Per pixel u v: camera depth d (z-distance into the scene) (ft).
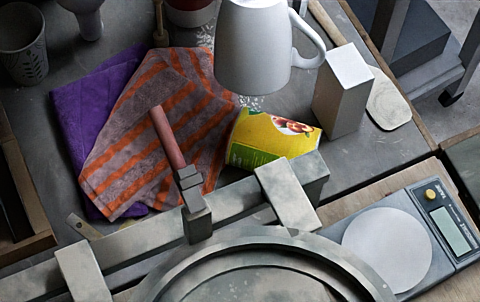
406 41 6.062
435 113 7.008
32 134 3.567
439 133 6.928
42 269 2.426
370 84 3.244
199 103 3.400
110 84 3.532
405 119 3.605
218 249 2.312
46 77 3.688
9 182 3.327
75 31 3.793
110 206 3.339
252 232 2.383
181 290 2.307
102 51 3.749
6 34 3.552
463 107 7.040
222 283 3.234
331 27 3.793
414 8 6.192
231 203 2.529
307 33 2.819
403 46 6.043
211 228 2.310
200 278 2.323
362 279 2.282
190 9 3.652
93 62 3.724
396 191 3.375
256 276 3.248
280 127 3.330
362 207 3.457
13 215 3.268
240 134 3.319
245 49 2.764
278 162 2.477
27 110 3.616
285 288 3.230
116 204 3.338
